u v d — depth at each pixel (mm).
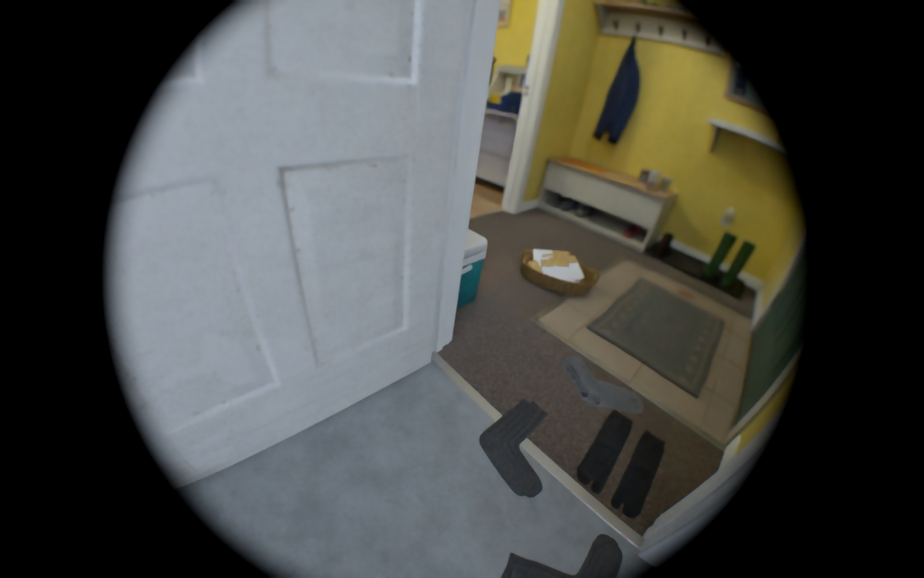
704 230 2211
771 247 1883
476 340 1314
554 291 1700
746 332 1571
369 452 870
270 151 496
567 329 1443
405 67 582
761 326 1473
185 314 522
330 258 681
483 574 641
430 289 957
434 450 900
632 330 1479
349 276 738
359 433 915
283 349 706
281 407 785
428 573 633
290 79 461
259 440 785
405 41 554
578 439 974
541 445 947
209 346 582
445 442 926
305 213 596
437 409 1020
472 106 768
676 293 1844
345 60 505
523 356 1267
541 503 797
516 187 2549
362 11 475
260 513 680
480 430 972
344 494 762
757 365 1198
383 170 666
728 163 1952
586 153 2729
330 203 619
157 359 515
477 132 836
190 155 418
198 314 540
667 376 1234
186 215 455
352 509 734
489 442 929
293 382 773
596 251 2211
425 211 791
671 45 1946
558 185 2626
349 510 731
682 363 1311
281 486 749
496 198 2958
